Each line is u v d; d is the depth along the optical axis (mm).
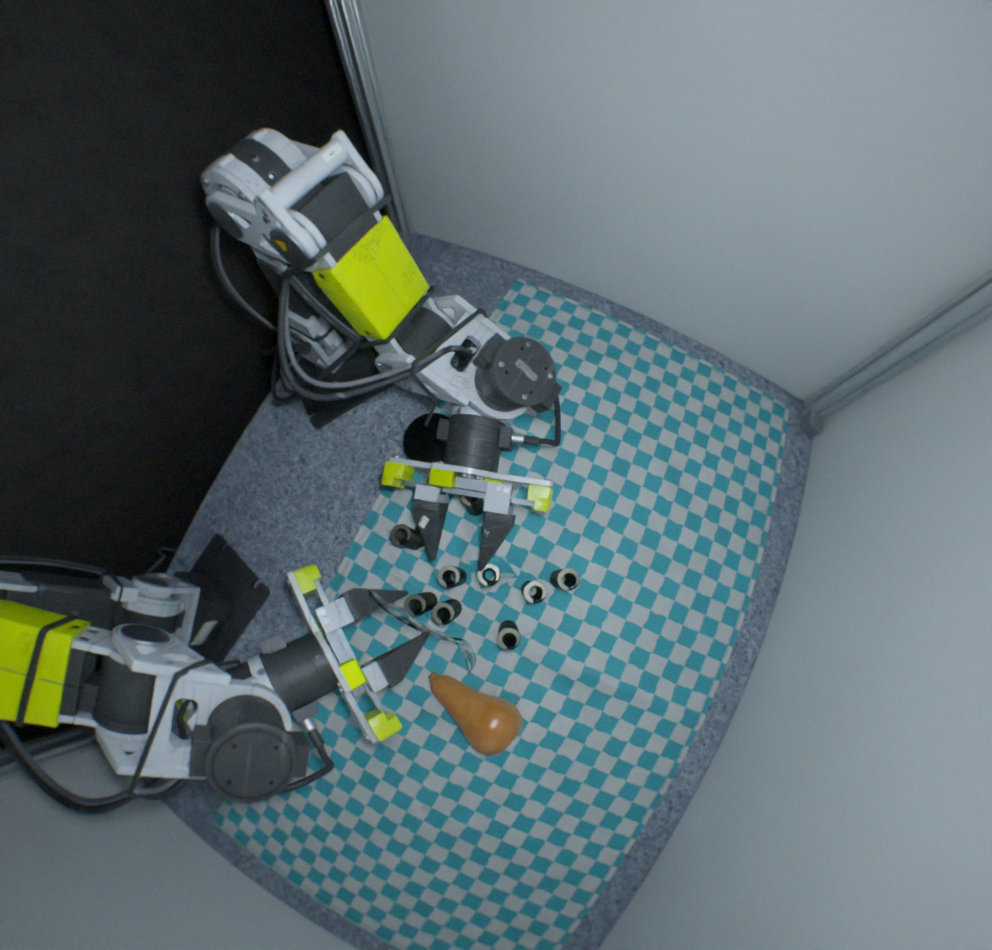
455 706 369
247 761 161
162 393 580
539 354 299
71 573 480
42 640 141
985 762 119
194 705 196
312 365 538
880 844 146
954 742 142
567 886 325
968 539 196
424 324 328
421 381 302
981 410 214
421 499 356
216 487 492
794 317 408
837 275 323
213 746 151
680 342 552
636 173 359
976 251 203
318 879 324
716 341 529
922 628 208
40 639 140
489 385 299
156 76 302
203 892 264
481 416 347
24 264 280
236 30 346
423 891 324
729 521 466
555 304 572
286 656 252
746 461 491
